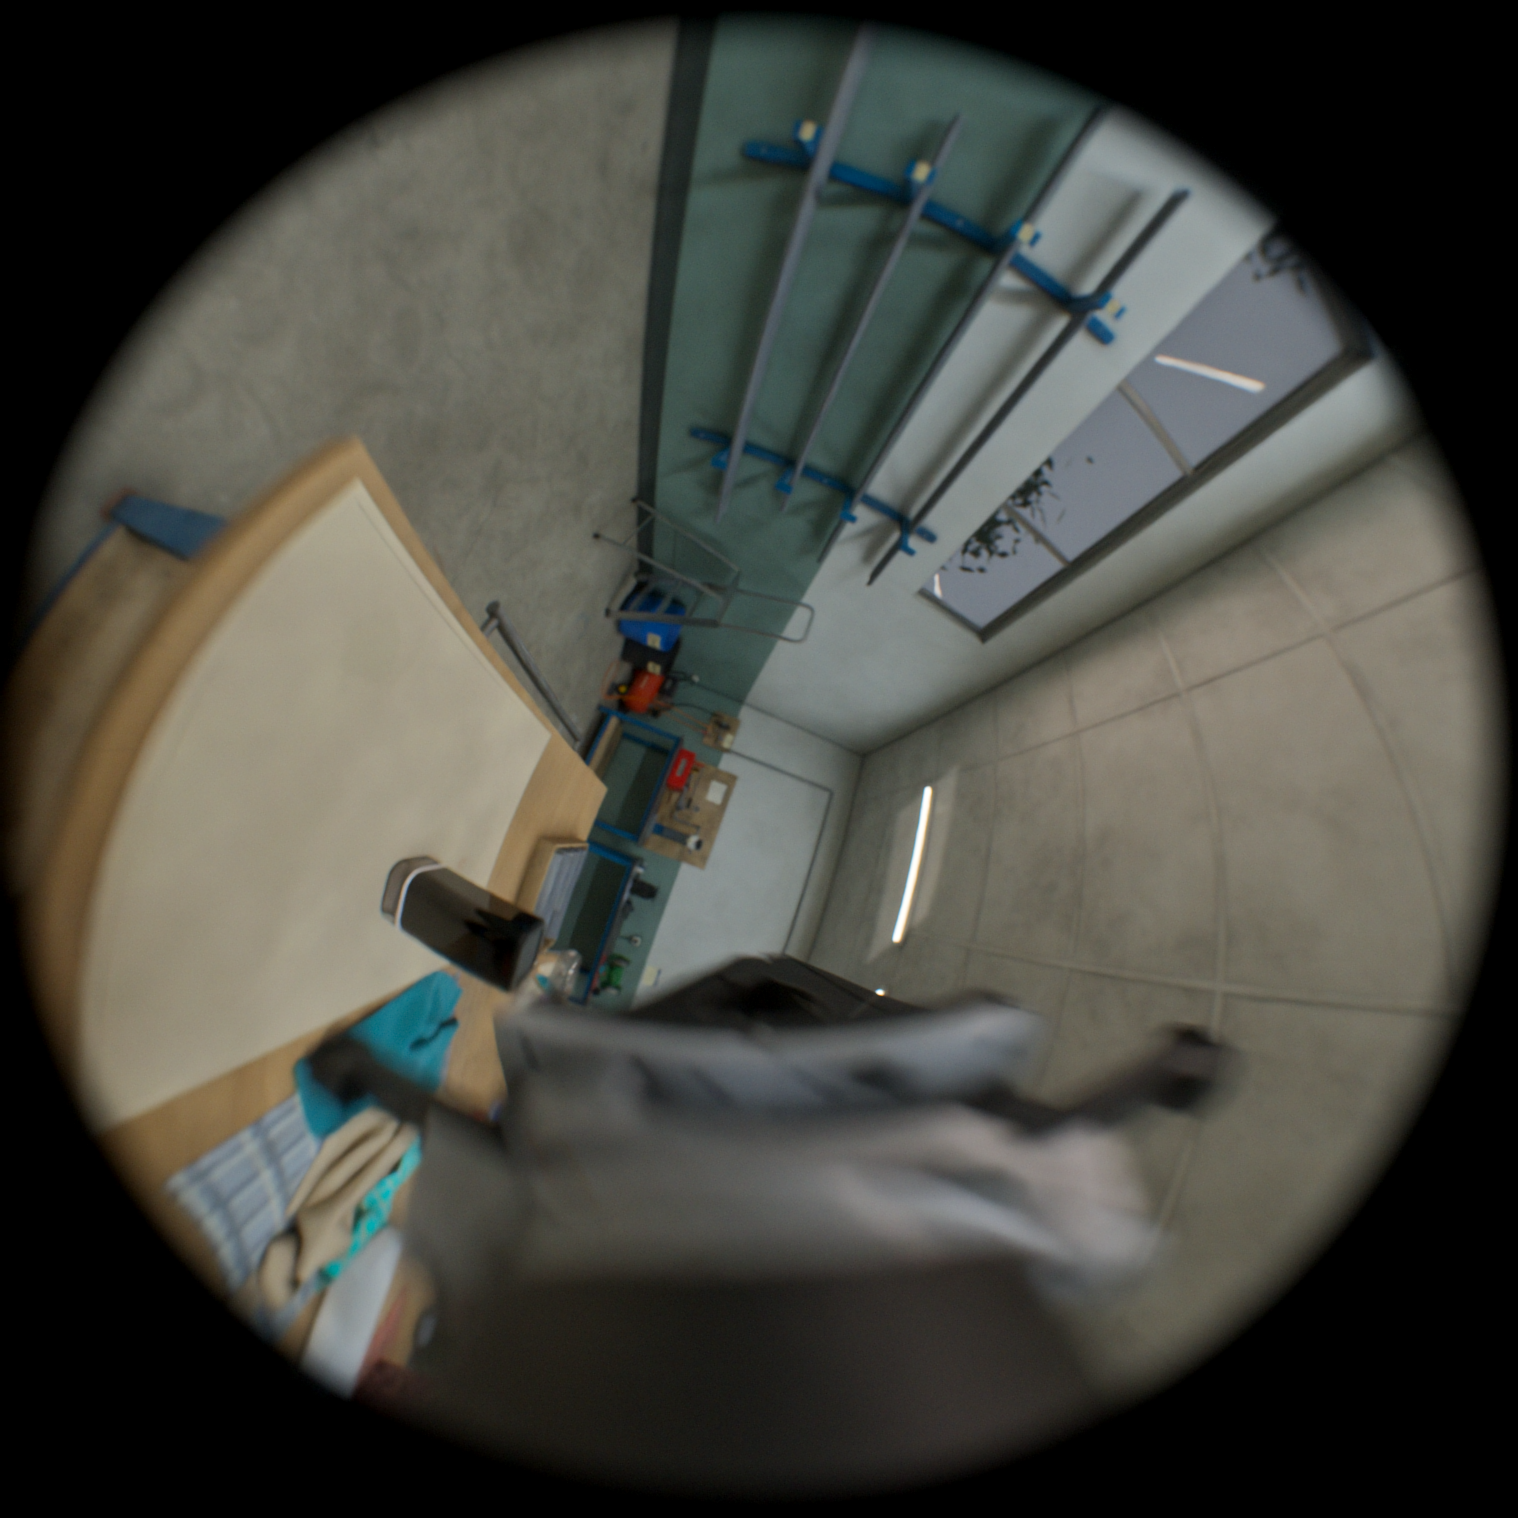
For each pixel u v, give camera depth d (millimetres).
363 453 52
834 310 543
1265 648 399
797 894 3217
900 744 3137
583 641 1905
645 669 2774
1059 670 1488
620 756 3155
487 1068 360
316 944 87
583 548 1380
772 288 507
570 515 1134
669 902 2906
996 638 1682
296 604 56
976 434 786
